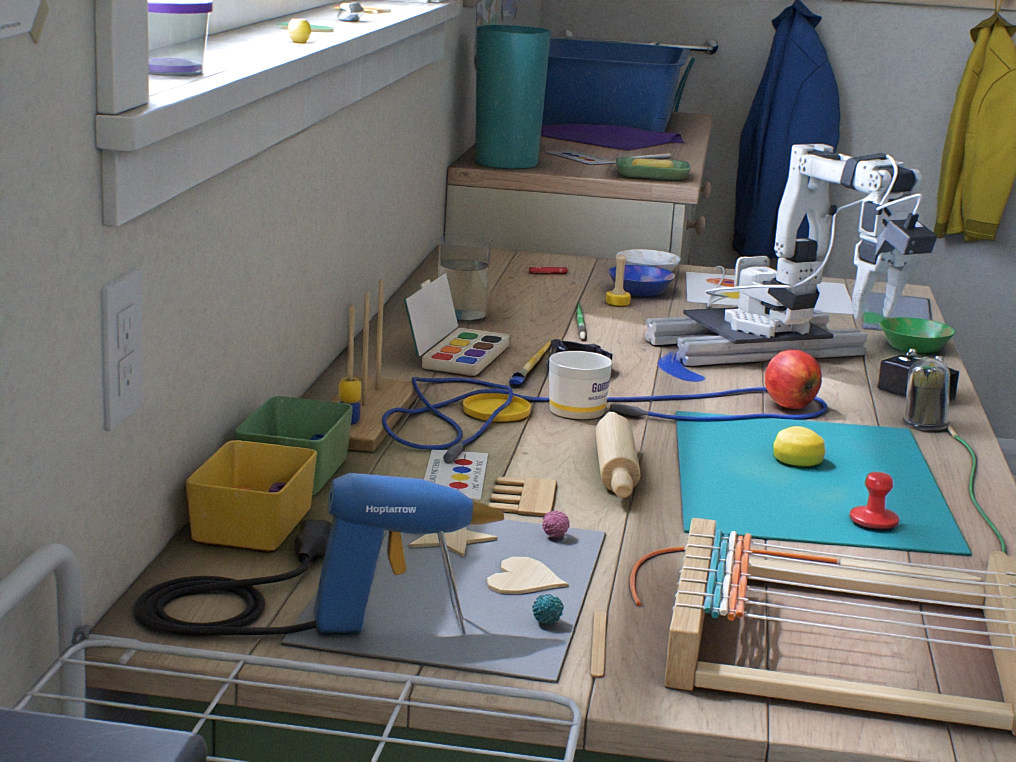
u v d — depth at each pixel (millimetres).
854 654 1279
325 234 1879
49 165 1097
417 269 2445
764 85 3592
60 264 1131
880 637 1311
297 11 2070
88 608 1248
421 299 1976
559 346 1948
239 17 1834
